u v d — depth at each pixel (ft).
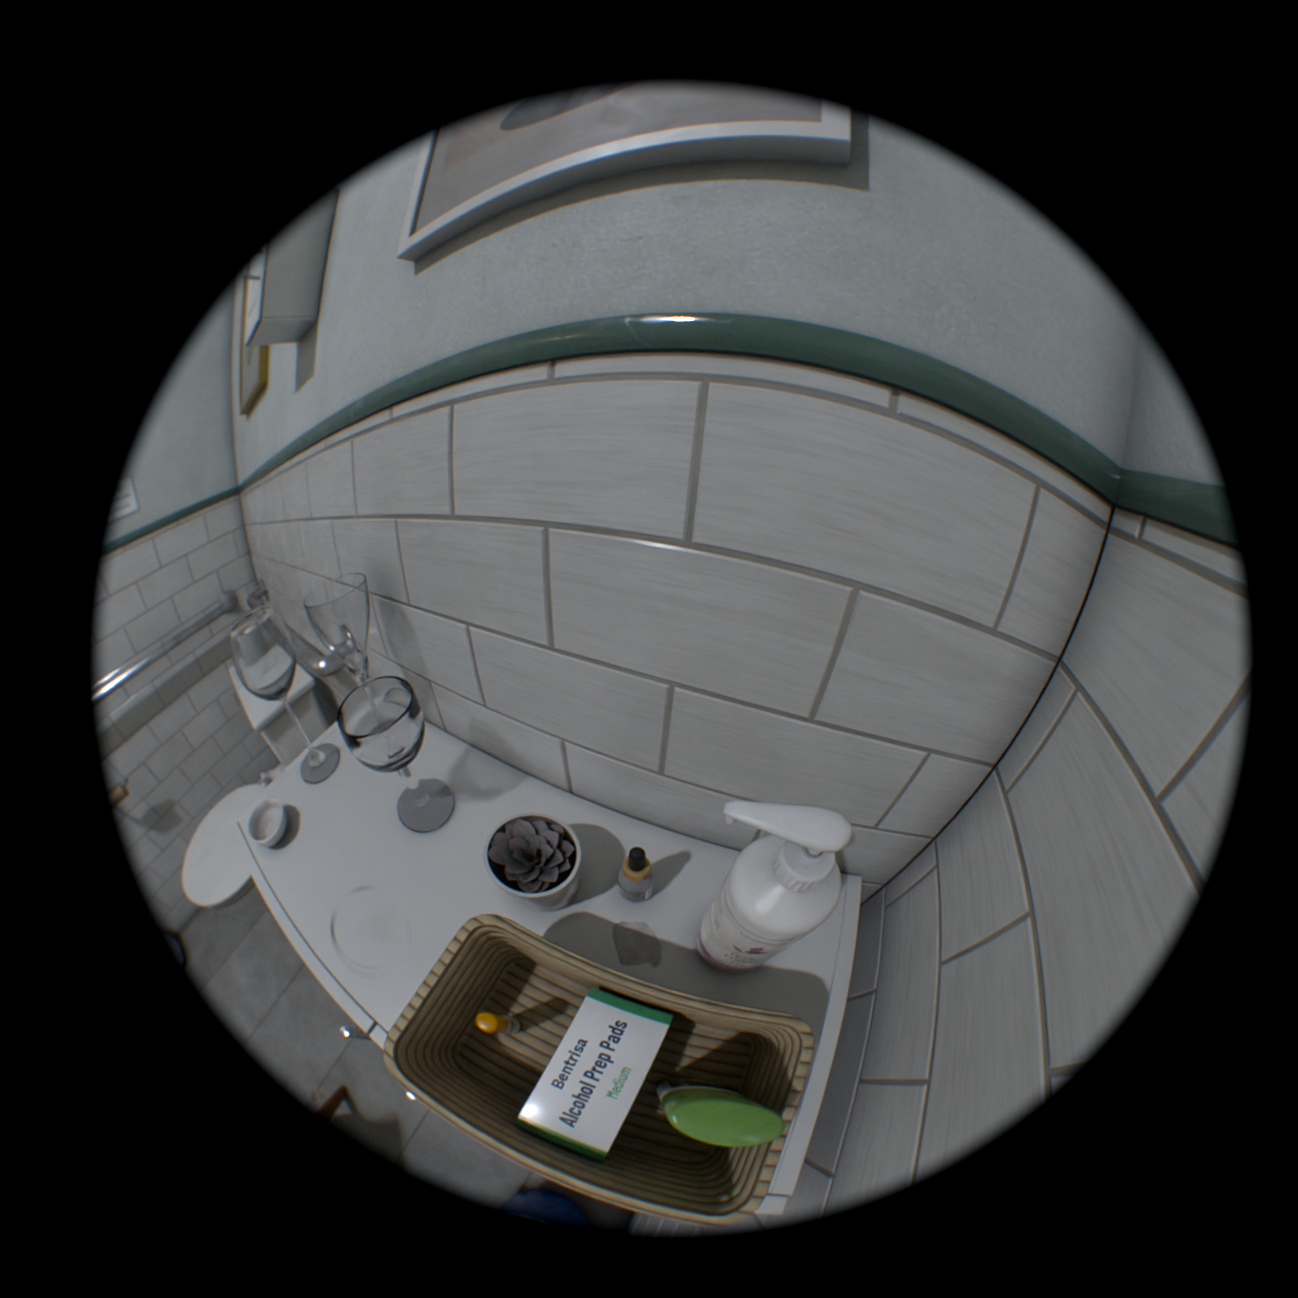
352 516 1.021
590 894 0.962
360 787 1.076
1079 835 0.307
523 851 0.871
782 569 0.674
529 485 0.744
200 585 1.449
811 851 0.529
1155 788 0.168
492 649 1.047
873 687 0.719
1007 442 0.380
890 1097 0.295
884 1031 0.516
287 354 0.678
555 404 0.629
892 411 0.455
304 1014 0.984
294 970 1.299
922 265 0.257
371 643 1.372
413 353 0.614
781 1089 0.332
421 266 0.440
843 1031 0.683
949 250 0.210
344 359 0.656
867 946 0.917
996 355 0.299
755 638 0.759
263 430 1.025
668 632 0.820
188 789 1.297
